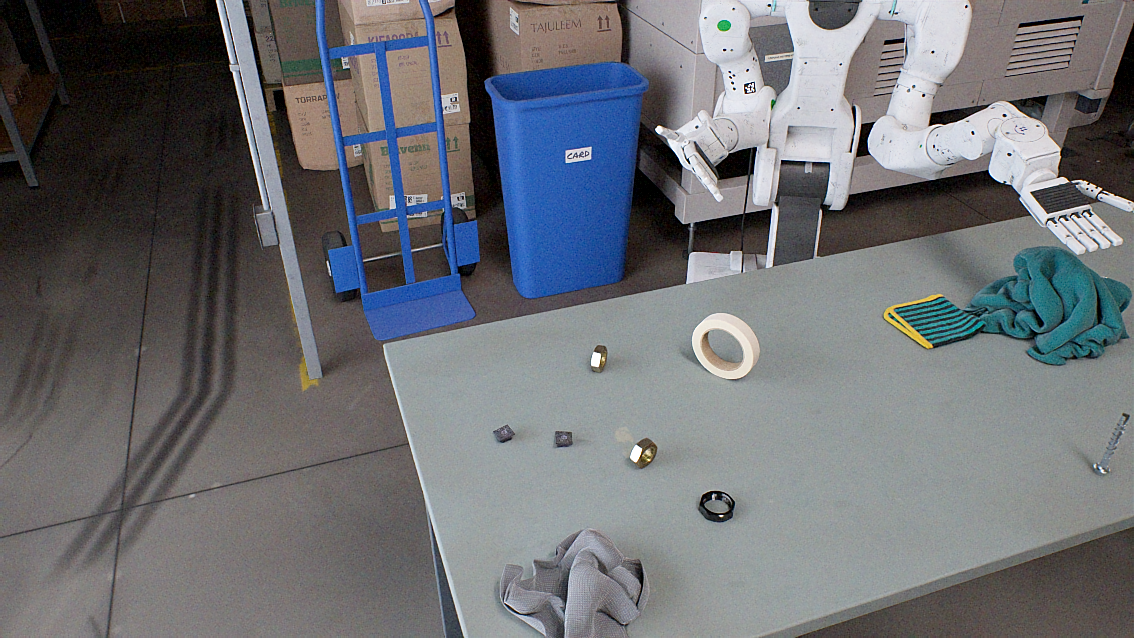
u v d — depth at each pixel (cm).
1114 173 395.8
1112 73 343.3
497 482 126.6
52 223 367.6
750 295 167.4
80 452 249.8
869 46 300.7
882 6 179.3
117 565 215.7
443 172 292.8
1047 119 362.4
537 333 157.7
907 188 385.5
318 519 227.5
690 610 107.8
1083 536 118.4
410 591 208.1
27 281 328.7
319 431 256.1
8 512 230.8
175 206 379.5
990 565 114.2
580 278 315.5
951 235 186.1
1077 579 208.6
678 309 163.7
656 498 123.6
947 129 166.9
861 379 145.5
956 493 123.7
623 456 130.8
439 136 285.6
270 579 211.5
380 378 276.8
